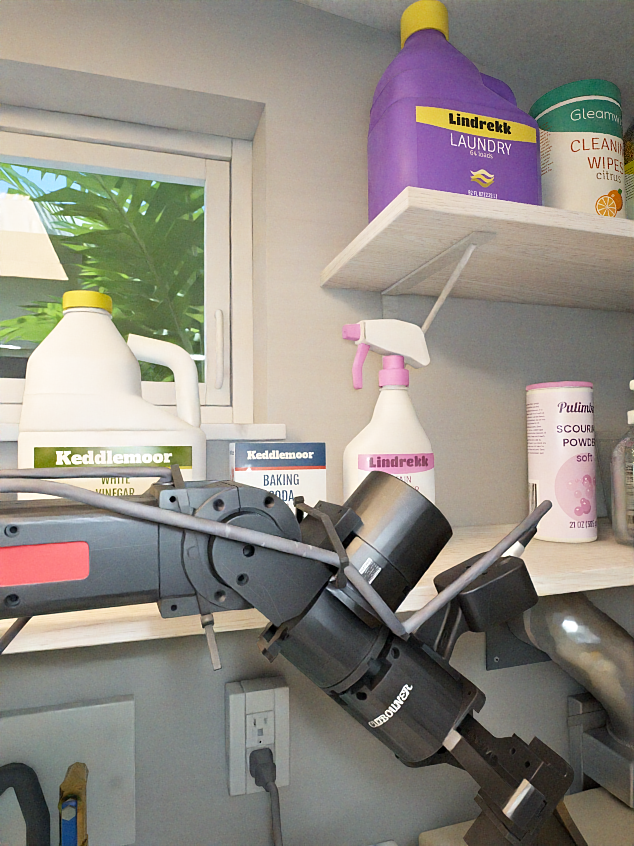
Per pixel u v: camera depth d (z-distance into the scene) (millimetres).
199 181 772
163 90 668
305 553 256
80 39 632
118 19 645
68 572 240
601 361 839
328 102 721
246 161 778
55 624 354
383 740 296
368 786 699
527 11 697
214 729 645
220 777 644
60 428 416
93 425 423
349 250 600
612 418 840
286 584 262
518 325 796
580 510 608
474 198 486
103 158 728
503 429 781
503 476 777
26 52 614
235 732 616
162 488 274
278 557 261
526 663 769
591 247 567
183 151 754
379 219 522
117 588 246
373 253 581
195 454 458
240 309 766
